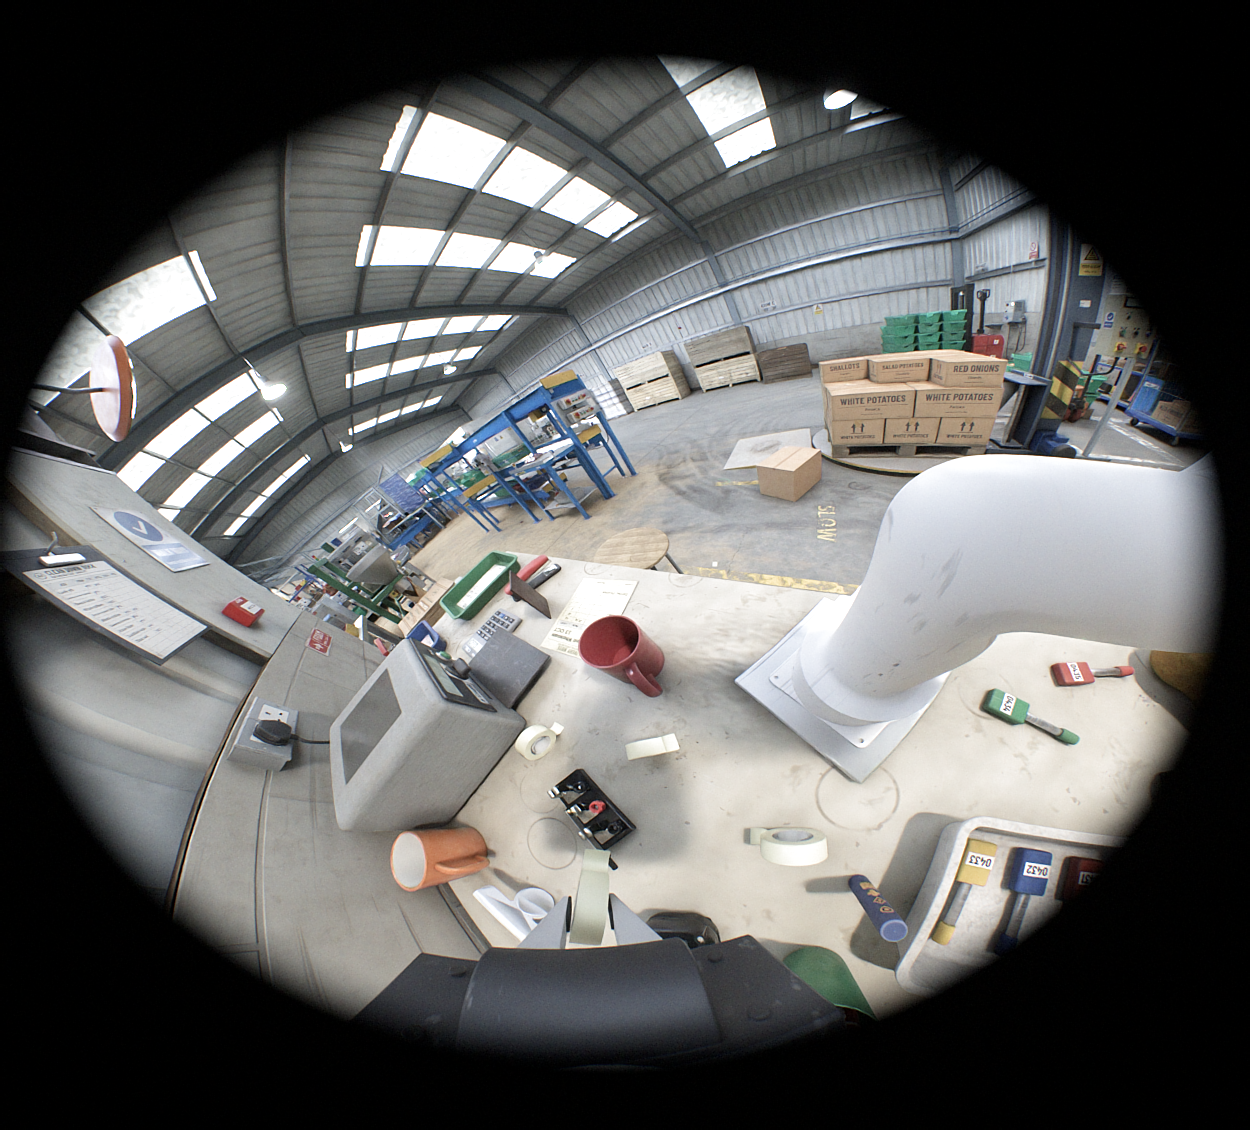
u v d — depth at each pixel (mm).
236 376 1703
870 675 117
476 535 4203
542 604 509
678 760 227
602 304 6030
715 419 3918
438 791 213
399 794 177
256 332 1528
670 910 97
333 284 1738
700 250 3538
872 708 132
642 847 159
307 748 245
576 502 2609
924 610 64
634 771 233
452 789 228
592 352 7931
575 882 139
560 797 222
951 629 57
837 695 153
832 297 3315
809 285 3323
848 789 134
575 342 7783
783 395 3792
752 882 100
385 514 6797
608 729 288
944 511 50
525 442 2745
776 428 2713
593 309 6294
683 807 183
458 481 4974
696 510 2058
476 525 4742
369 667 716
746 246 3039
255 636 373
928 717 139
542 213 1967
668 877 126
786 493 1639
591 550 2251
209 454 2616
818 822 123
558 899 124
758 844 128
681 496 2326
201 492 3068
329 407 5676
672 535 1940
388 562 1314
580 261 3864
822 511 1452
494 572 754
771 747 199
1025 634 118
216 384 1496
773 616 314
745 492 1966
